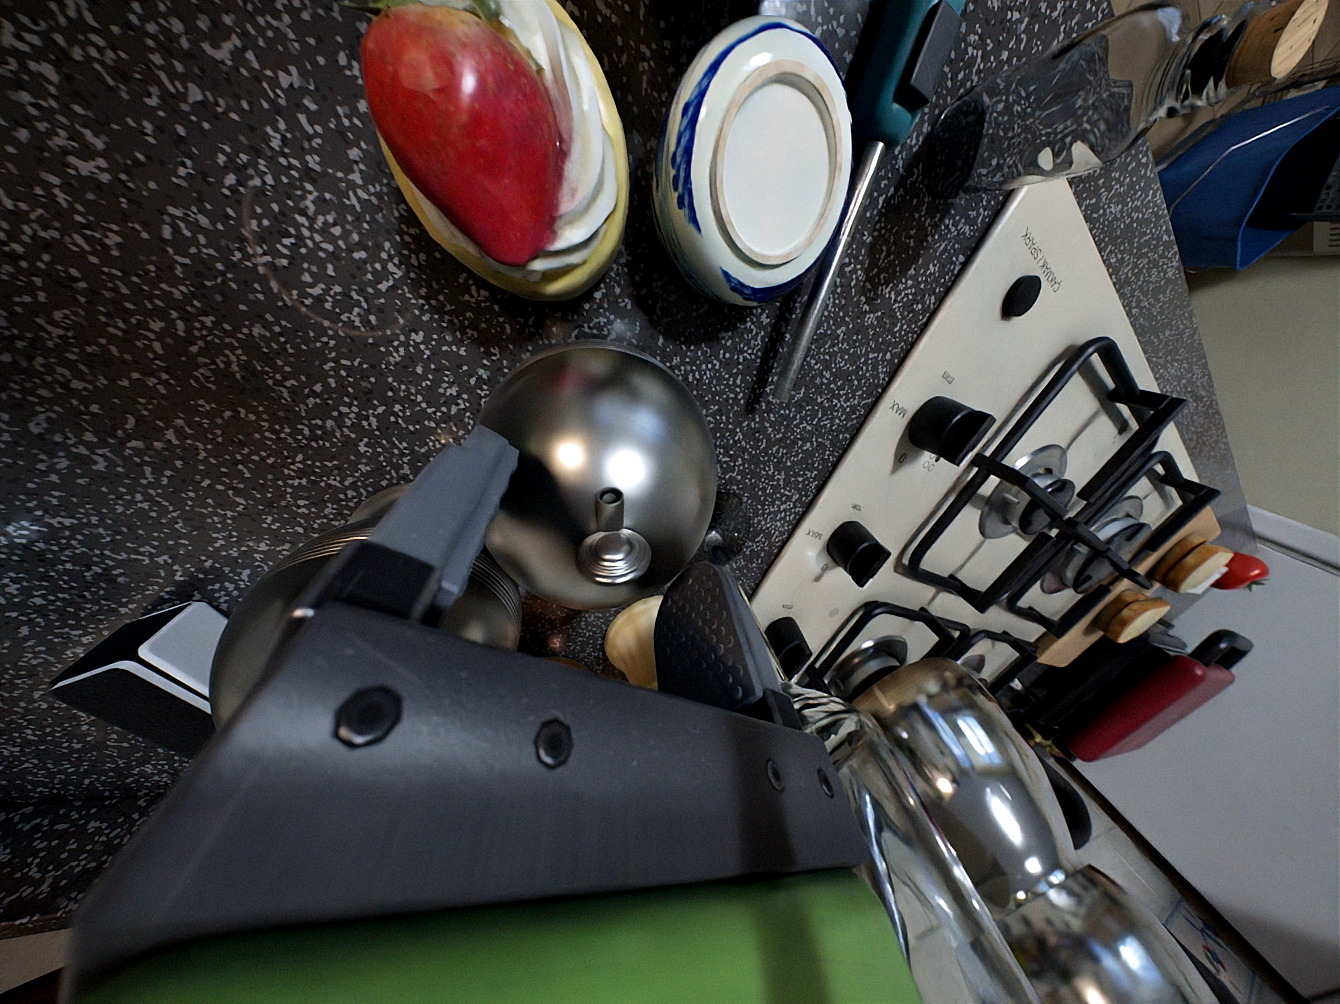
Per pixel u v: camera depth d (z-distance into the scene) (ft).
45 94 0.318
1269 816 2.093
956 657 1.437
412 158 0.266
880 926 0.173
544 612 0.777
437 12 0.235
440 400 0.524
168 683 0.500
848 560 0.842
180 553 0.519
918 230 0.613
